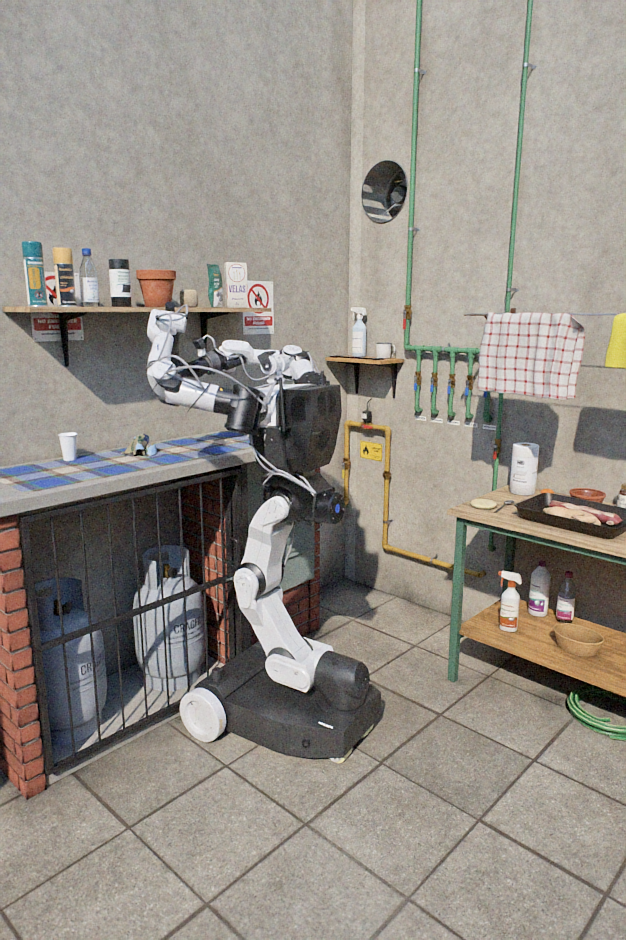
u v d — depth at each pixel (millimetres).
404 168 3266
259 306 3181
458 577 2797
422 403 3433
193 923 1778
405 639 3292
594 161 2664
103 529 2760
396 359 3409
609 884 1902
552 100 2735
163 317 2264
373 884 1896
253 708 2437
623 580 2875
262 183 3073
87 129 2436
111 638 2879
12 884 1899
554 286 2859
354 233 3544
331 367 3639
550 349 2495
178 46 2649
